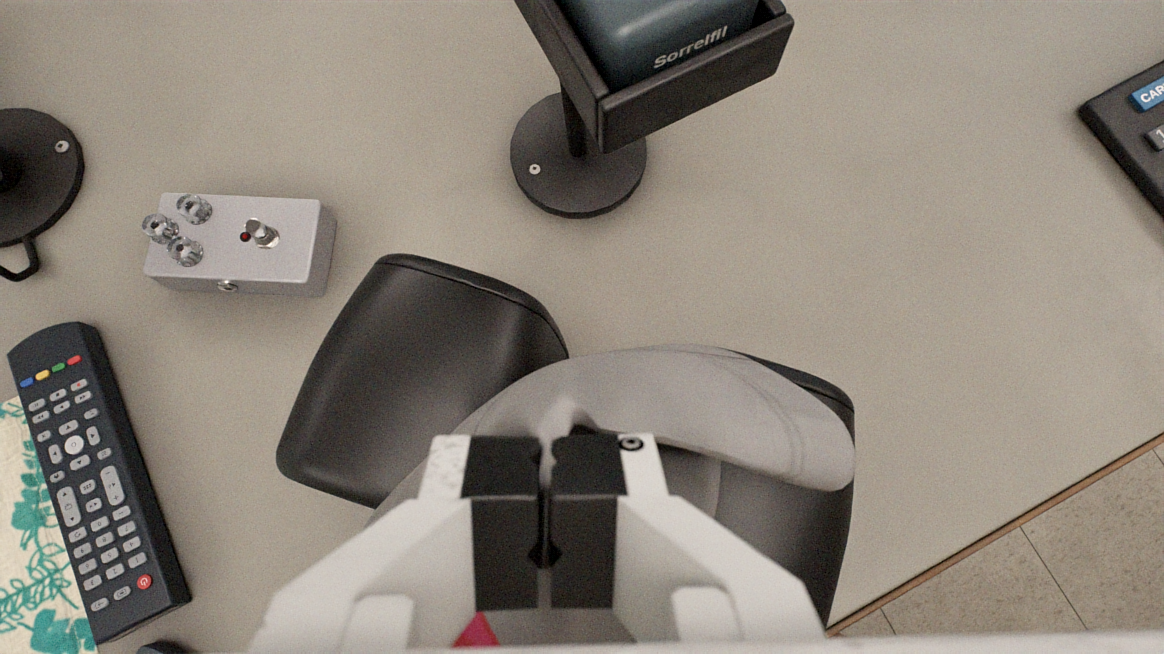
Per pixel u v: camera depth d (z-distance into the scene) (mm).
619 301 514
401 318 332
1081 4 575
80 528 452
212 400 498
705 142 546
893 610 1316
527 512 90
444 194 537
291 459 320
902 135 546
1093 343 503
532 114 540
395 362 324
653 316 511
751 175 538
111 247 528
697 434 125
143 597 442
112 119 556
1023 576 1329
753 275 518
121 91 562
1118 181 534
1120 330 505
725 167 540
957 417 490
